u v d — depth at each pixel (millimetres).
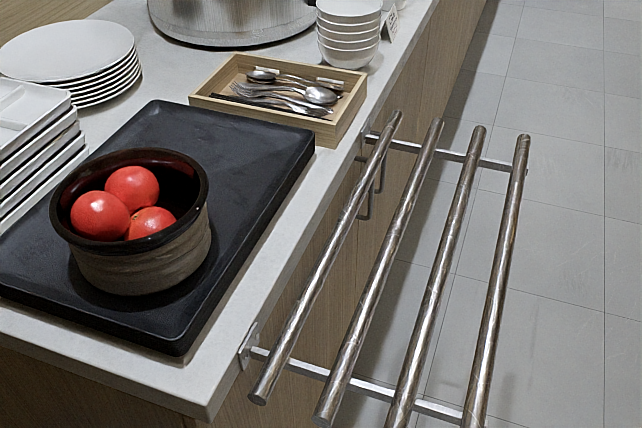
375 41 998
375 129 1125
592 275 1803
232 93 984
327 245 722
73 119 802
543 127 2423
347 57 992
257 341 649
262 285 670
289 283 808
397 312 1703
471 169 835
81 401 678
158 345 579
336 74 966
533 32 3109
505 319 1679
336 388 573
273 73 1009
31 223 700
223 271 627
